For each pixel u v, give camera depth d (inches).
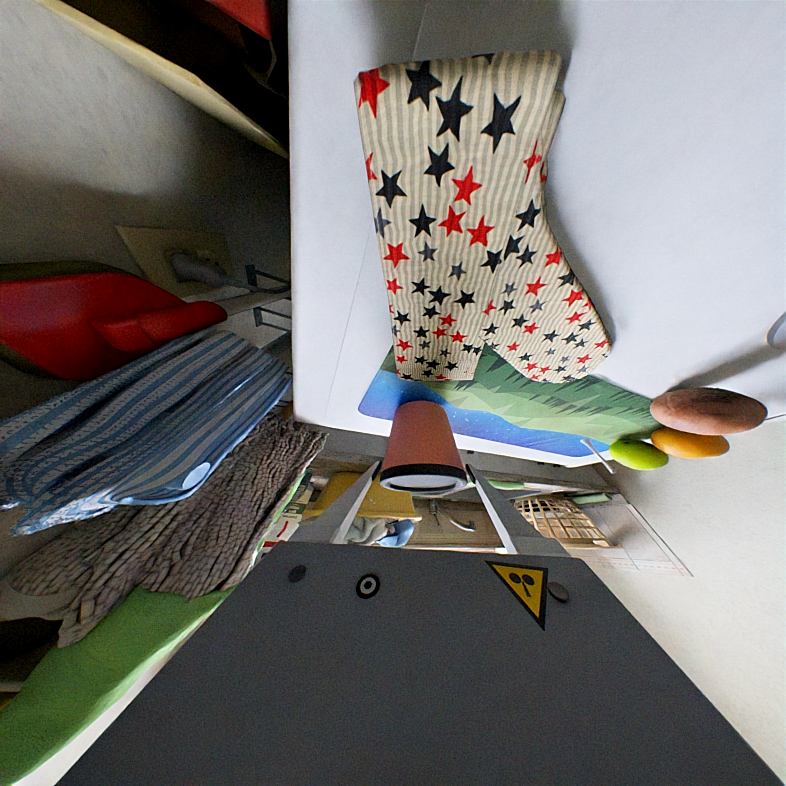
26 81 3.81
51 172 4.41
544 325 6.52
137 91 5.10
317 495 39.41
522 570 2.92
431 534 41.81
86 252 5.33
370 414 11.78
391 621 2.30
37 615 6.31
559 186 4.16
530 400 10.49
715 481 31.66
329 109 3.45
